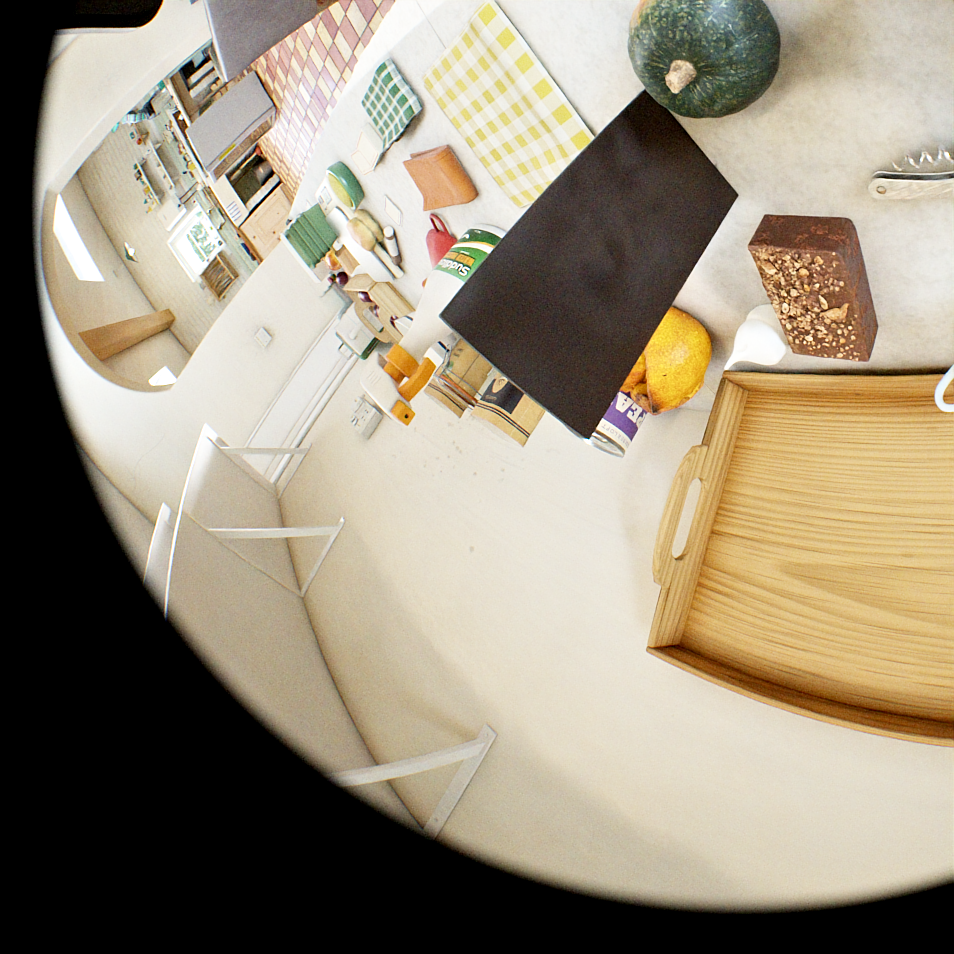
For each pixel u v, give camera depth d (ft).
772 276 1.042
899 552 1.025
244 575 1.227
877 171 0.894
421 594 1.556
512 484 2.030
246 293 5.492
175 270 9.686
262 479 2.906
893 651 0.841
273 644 0.886
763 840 0.439
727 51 0.668
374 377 1.179
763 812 0.533
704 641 1.084
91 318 3.327
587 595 1.388
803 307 1.061
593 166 0.824
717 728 0.827
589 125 1.090
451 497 2.102
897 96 0.782
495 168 1.319
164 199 9.449
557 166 1.184
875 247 1.018
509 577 1.550
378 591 1.616
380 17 5.030
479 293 0.632
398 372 1.221
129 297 6.484
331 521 2.283
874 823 0.422
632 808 0.583
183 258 10.445
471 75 1.102
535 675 1.104
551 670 1.118
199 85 10.106
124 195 7.547
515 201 1.395
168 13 3.853
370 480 2.526
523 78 1.015
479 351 0.610
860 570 1.043
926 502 1.076
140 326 5.602
